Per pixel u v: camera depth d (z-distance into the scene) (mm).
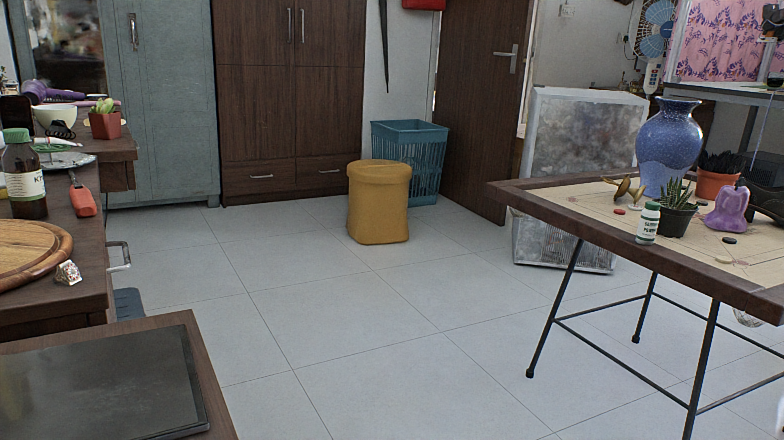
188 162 3106
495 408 1651
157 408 431
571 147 2454
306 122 3345
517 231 2668
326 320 2095
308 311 2154
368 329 2048
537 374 1829
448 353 1922
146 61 2838
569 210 1421
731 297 1027
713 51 3407
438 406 1646
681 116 1566
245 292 2280
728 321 2256
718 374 1886
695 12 3171
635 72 4623
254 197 3394
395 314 2167
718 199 1391
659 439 1559
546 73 4158
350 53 3336
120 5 2705
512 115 3003
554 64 4167
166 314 587
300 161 3409
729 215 1377
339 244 2840
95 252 683
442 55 3584
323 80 3309
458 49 3410
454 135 3553
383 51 3410
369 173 2726
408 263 2652
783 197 1418
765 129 4295
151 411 428
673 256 1148
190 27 2886
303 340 1953
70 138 1284
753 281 1097
